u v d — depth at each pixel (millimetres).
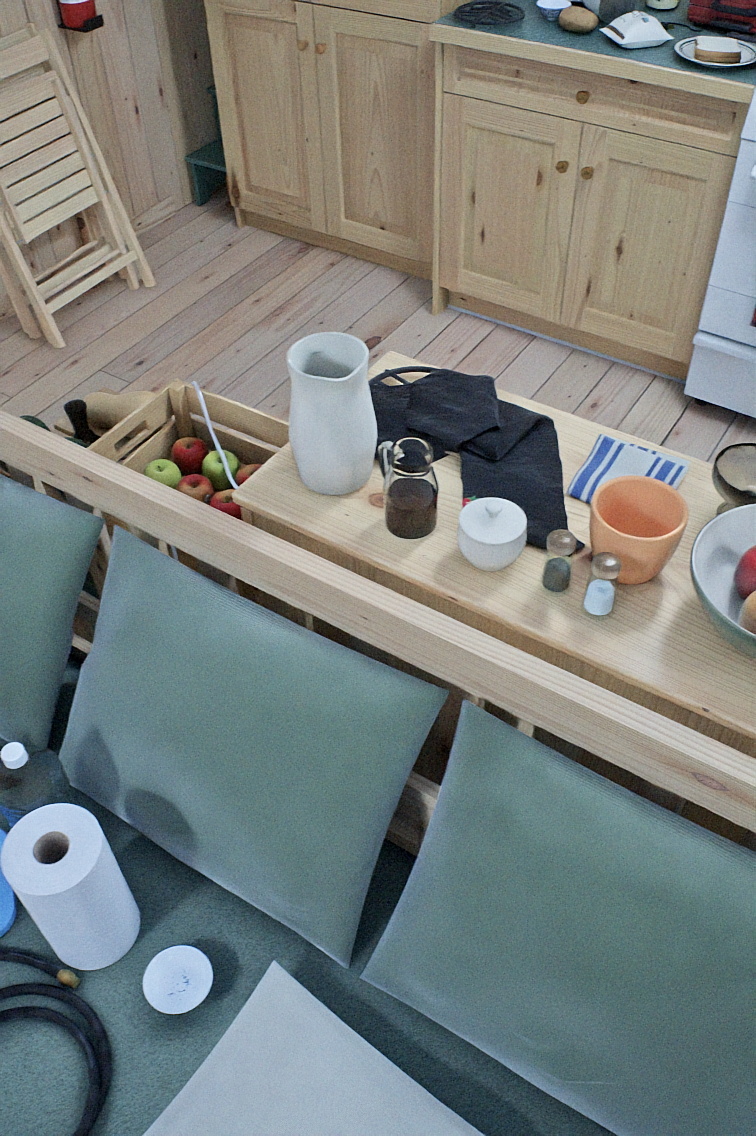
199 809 1308
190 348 3125
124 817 1413
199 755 1280
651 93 2375
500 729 1164
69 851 1184
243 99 3260
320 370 1357
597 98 2460
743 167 2280
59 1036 1251
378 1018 1258
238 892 1334
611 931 1056
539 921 1095
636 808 1088
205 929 1348
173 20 3392
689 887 1030
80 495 1490
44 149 2957
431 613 1215
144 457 1936
